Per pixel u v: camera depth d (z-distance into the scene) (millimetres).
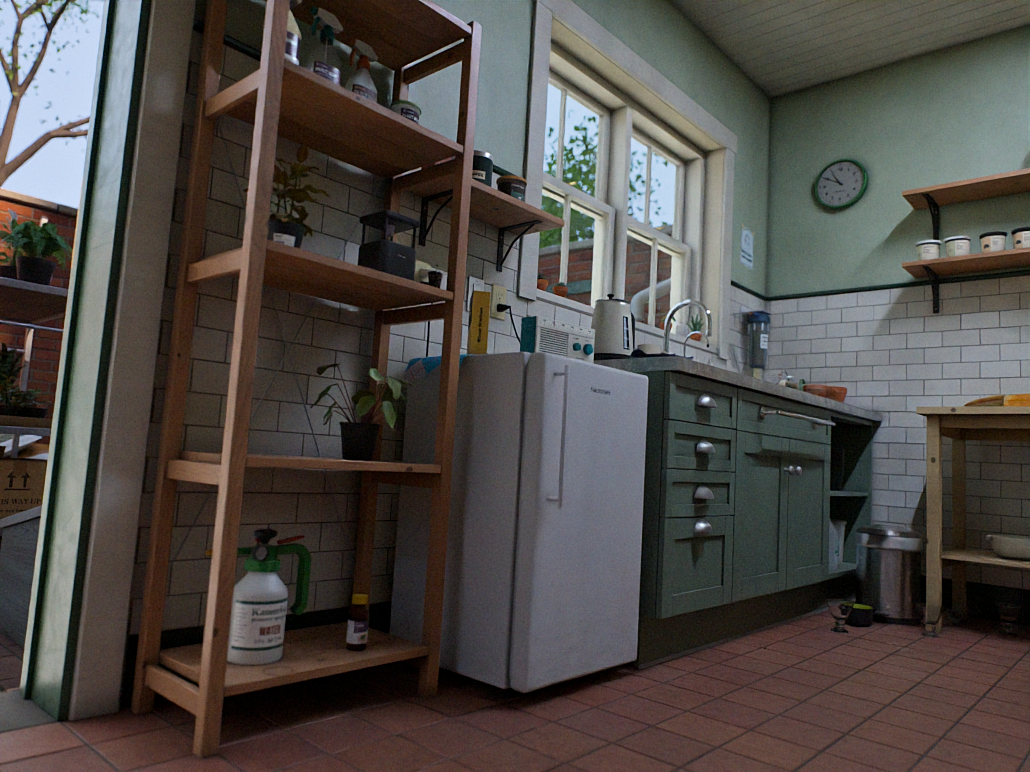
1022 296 3289
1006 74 3433
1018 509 3209
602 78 3138
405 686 1834
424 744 1476
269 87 1482
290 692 1739
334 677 1872
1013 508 3221
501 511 1808
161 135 1644
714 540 2353
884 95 3788
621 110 3302
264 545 1596
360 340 2050
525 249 2558
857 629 2862
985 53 3501
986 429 3232
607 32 2959
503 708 1715
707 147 3753
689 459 2230
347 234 2024
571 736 1565
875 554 3078
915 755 1574
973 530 3312
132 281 1591
